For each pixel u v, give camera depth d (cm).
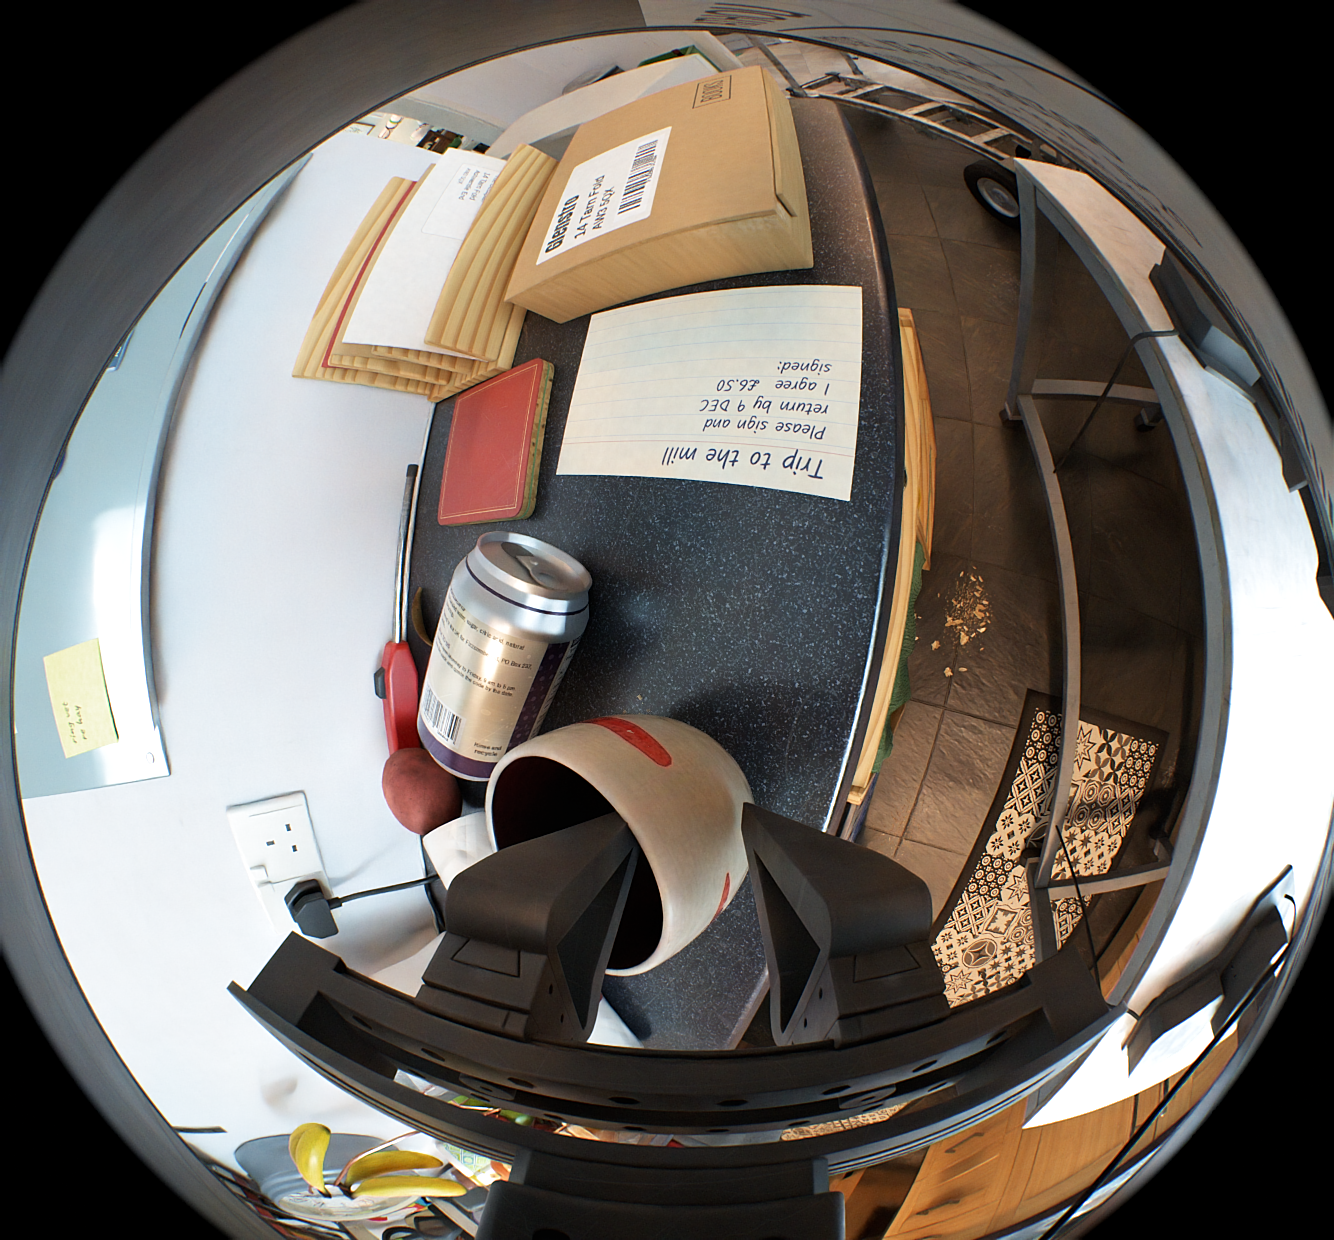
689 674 19.7
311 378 20.8
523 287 17.7
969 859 82.8
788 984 8.0
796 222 11.6
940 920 86.3
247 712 23.7
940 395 77.2
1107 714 60.3
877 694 46.0
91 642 9.2
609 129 13.0
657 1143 26.7
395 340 19.8
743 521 17.6
